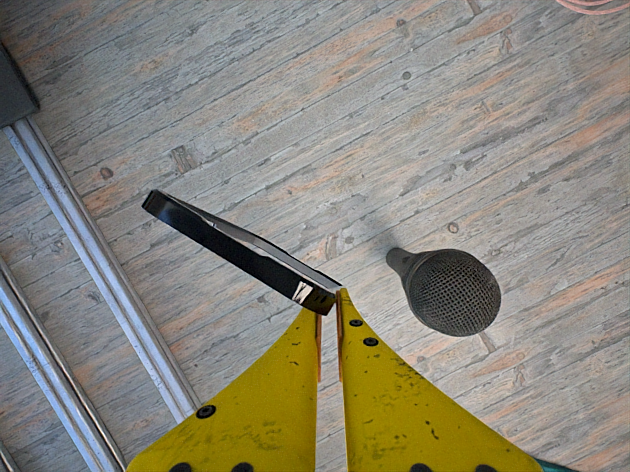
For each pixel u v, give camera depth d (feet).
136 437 1.304
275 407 0.298
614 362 1.307
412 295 0.775
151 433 1.303
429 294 0.719
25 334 1.204
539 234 1.270
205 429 0.279
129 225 1.249
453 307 0.686
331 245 1.263
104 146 1.228
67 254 1.253
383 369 0.340
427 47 1.219
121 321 1.205
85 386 1.288
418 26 1.214
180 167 1.237
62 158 1.230
